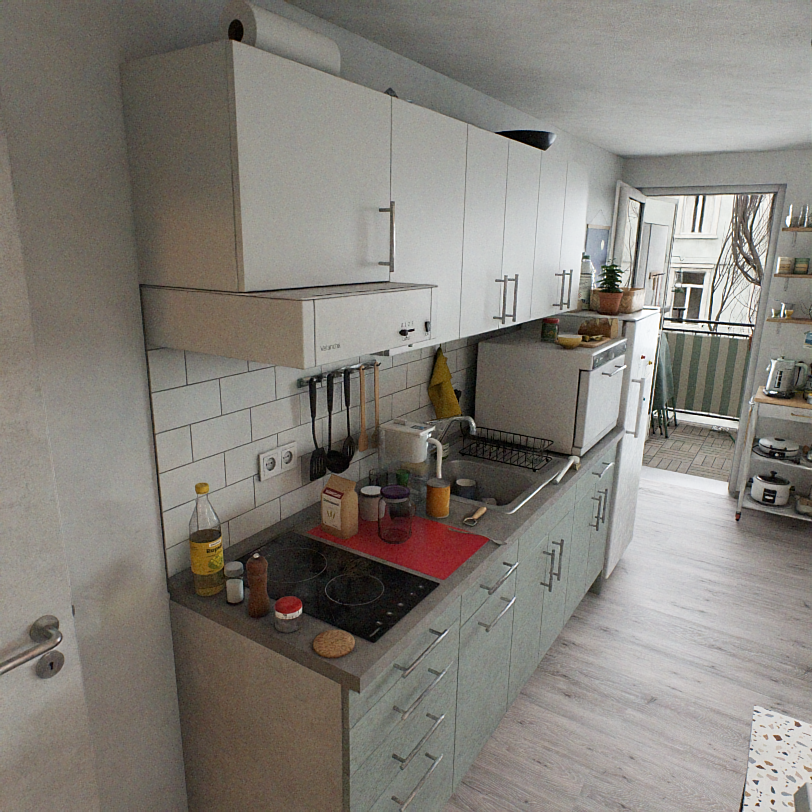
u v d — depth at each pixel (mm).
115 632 1452
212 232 1204
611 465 2776
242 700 1483
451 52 1982
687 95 2497
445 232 1797
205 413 1565
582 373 2436
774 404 3815
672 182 4258
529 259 2359
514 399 2618
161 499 1494
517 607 2104
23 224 1148
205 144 1165
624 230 3755
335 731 1317
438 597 1525
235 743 1539
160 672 1584
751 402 3963
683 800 2024
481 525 1917
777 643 2834
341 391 2028
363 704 1327
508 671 2129
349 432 2031
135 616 1493
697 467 5061
